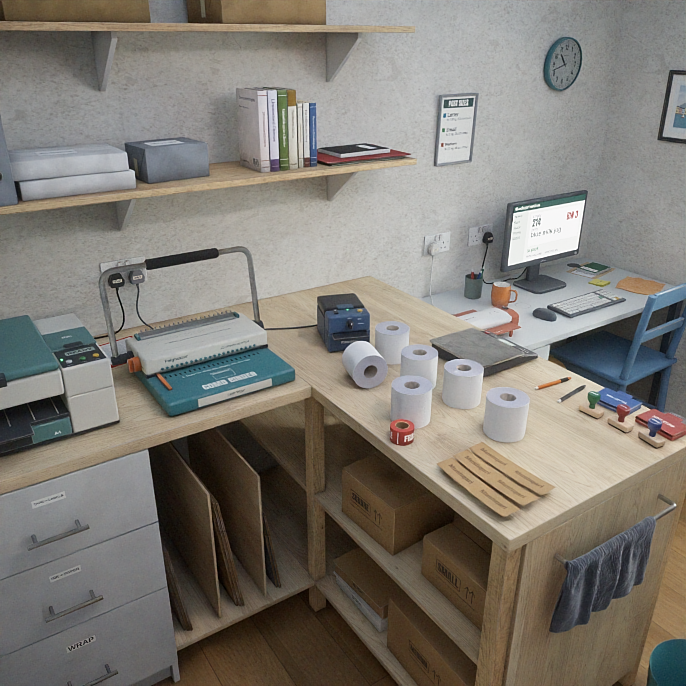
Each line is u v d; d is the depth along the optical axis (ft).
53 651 5.754
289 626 7.432
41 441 5.331
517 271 10.907
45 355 5.279
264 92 6.592
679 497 5.776
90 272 7.074
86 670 6.023
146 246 7.312
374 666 6.969
